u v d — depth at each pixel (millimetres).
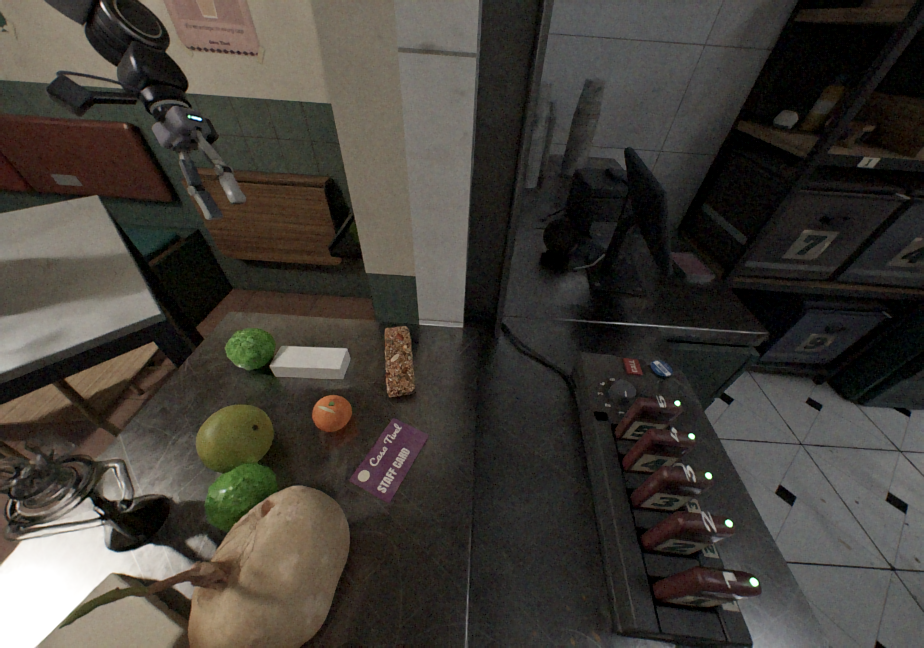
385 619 279
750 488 1304
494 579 329
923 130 961
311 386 445
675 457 340
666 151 1397
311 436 394
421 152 367
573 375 515
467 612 286
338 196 1598
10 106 1391
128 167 1492
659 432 325
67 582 285
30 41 1236
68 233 649
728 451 1415
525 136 356
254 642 210
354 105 339
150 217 1723
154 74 367
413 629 275
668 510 341
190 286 1727
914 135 981
